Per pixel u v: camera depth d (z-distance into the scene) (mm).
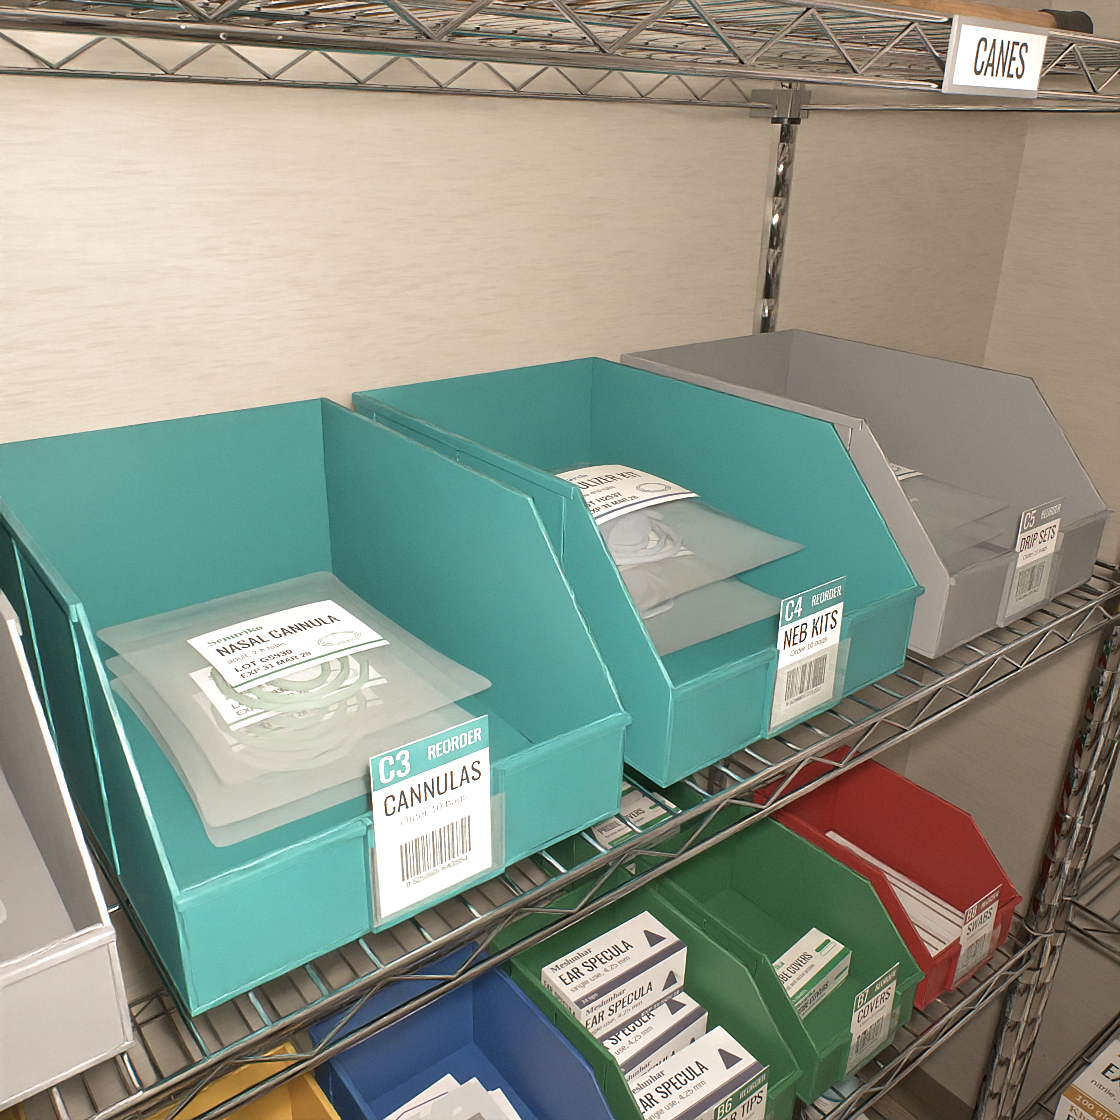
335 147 778
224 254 753
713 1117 703
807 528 716
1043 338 1395
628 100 895
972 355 1446
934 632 688
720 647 695
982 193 1331
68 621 415
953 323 1389
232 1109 400
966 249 1350
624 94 928
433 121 821
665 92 956
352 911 438
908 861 1046
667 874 948
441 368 902
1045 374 1404
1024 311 1407
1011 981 969
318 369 829
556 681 548
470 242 879
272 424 690
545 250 930
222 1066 391
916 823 1027
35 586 473
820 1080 803
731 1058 781
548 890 480
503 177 878
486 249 891
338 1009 887
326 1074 725
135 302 725
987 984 929
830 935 936
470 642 614
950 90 464
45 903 455
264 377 803
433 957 943
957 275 1357
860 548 684
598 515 652
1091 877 1523
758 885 997
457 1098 783
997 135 1309
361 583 722
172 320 745
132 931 895
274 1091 723
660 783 552
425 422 658
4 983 343
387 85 756
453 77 788
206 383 776
